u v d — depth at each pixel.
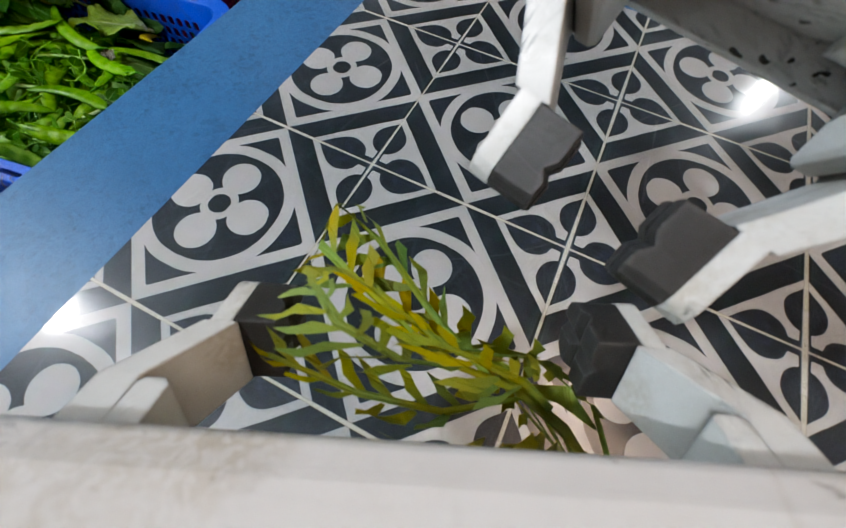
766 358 0.287
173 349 0.071
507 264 0.313
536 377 0.086
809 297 0.312
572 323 0.092
